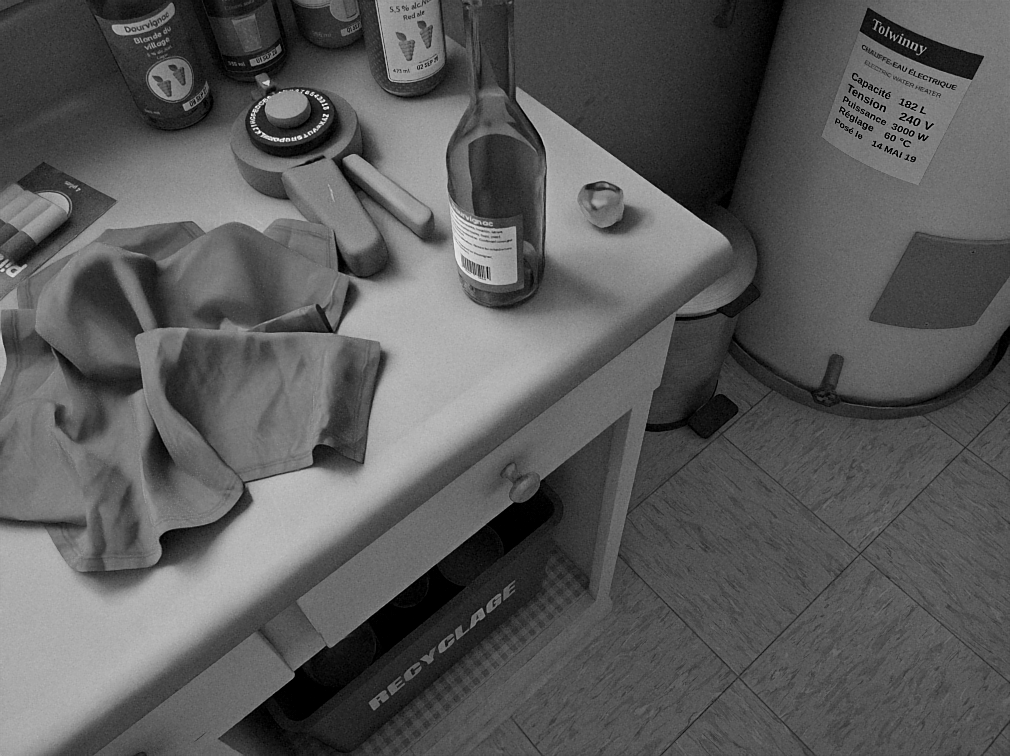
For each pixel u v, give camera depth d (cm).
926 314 131.7
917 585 138.3
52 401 53.7
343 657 124.0
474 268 55.5
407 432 53.5
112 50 64.0
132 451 53.1
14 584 48.7
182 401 52.9
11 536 50.4
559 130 68.7
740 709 128.6
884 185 116.6
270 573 48.6
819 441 153.5
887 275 128.1
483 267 55.0
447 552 67.8
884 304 132.0
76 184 66.7
